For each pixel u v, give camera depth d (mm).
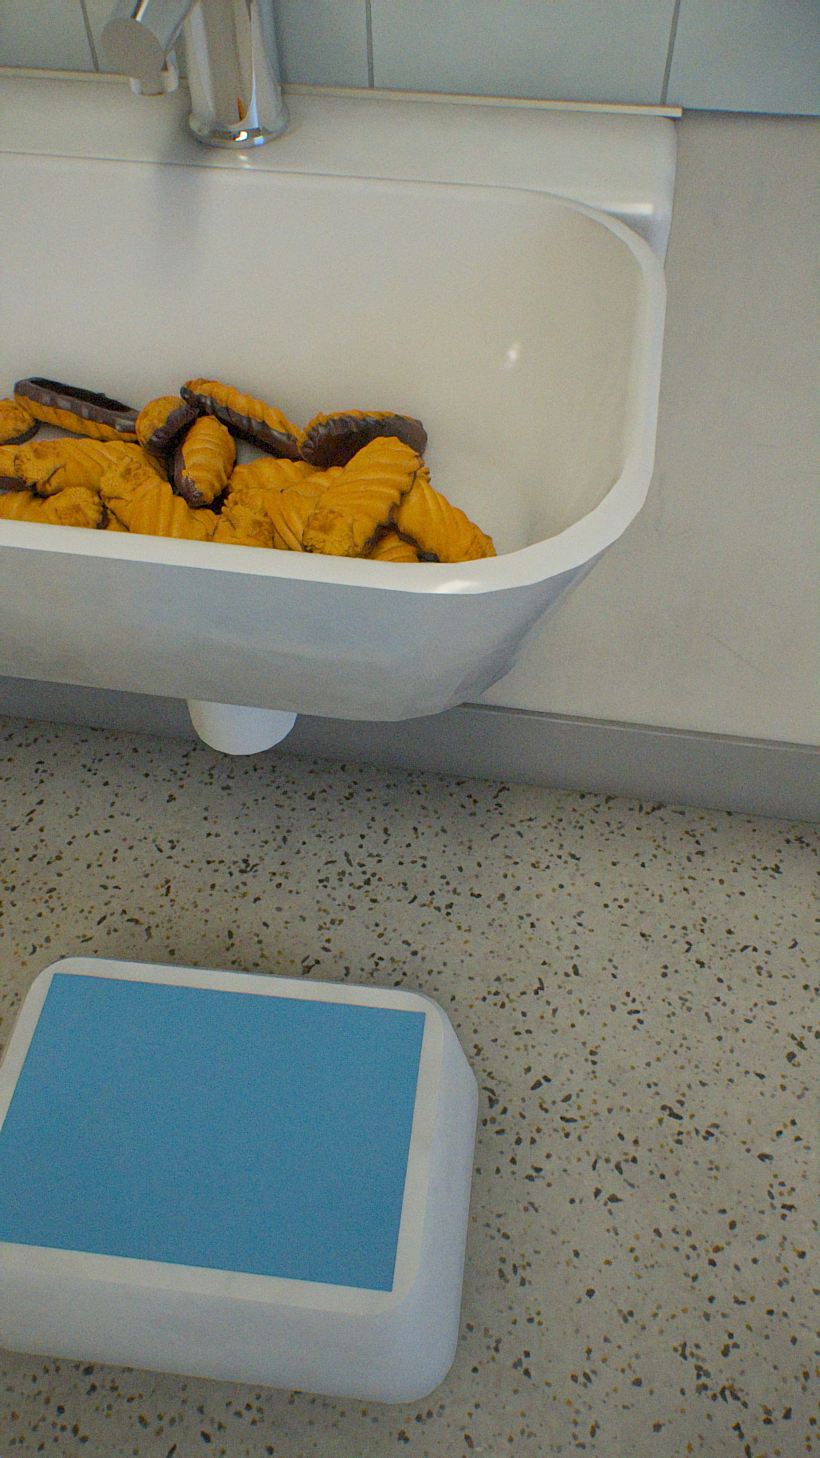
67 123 596
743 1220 832
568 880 1005
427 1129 736
